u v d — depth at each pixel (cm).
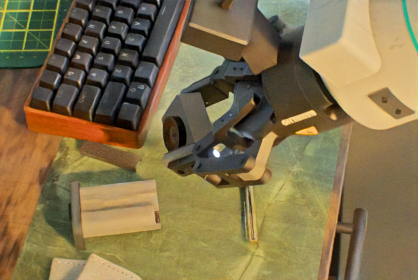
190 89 82.6
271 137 73.5
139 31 93.9
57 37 94.1
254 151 73.1
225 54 69.3
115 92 89.5
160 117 91.7
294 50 69.8
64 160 89.5
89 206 83.9
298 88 69.5
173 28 94.8
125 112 88.2
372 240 150.2
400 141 131.0
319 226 83.8
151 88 91.6
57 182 88.1
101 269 81.5
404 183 137.8
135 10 96.0
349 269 90.1
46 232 85.1
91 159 89.4
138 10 95.3
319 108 69.6
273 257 82.4
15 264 83.6
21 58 96.8
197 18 67.8
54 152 90.2
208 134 77.1
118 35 93.6
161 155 89.1
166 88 93.6
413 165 134.3
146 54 92.0
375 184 139.3
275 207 85.2
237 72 77.6
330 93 69.1
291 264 81.9
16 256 84.1
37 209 86.6
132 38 93.2
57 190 87.6
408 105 65.2
